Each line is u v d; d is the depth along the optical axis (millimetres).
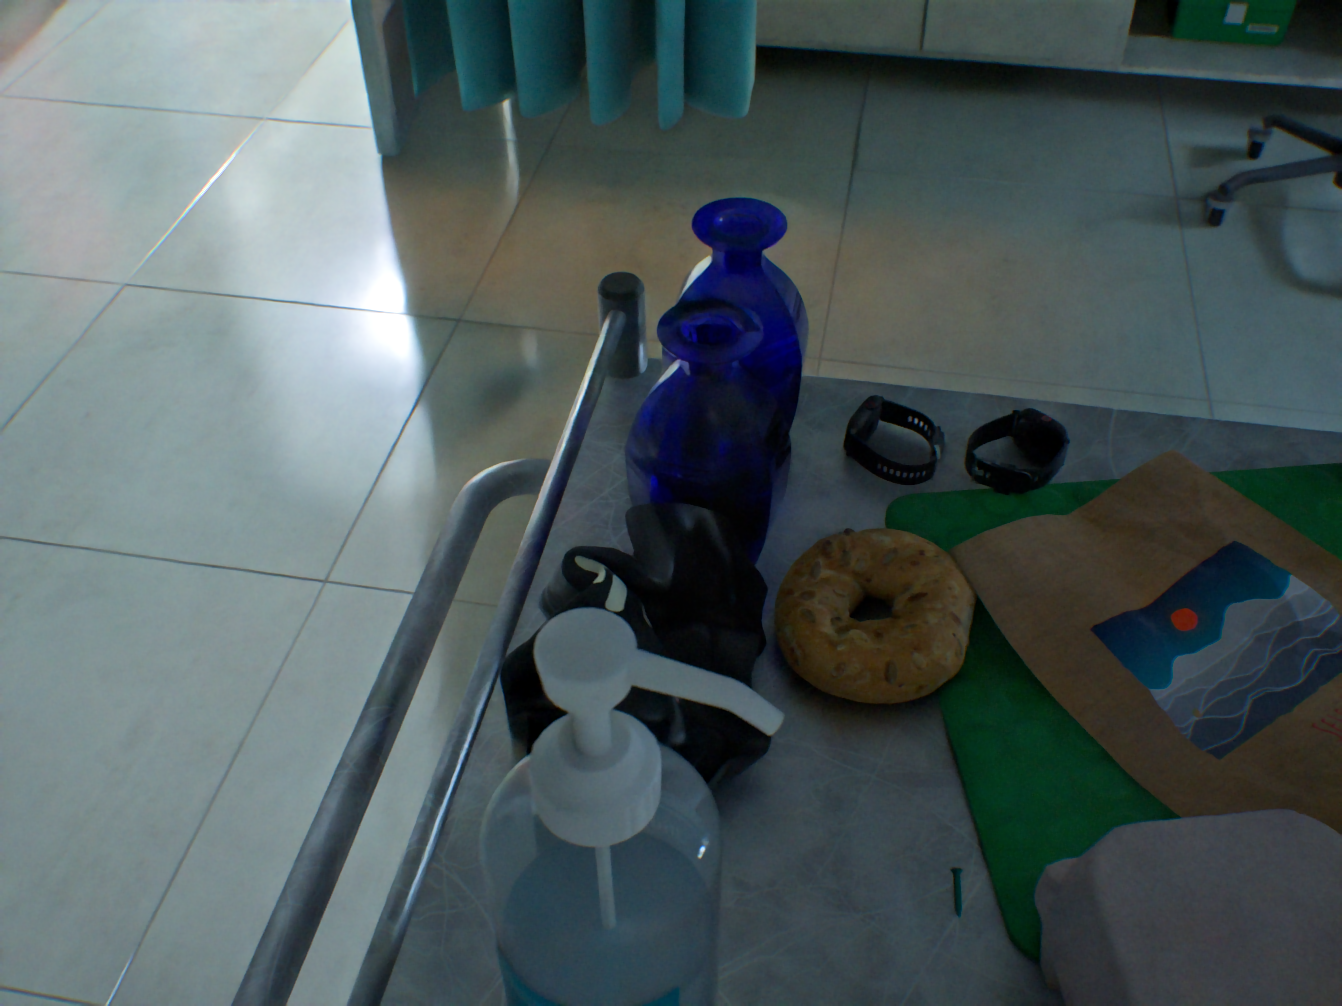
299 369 2116
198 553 1822
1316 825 425
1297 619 573
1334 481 645
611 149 2616
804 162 2573
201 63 2906
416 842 458
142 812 1523
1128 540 613
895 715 551
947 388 2068
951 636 544
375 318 2215
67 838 1499
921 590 562
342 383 2090
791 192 2493
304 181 2538
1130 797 516
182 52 2946
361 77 2850
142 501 1898
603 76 2005
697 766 518
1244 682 555
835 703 556
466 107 2090
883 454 669
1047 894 445
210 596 1764
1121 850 419
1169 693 545
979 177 2526
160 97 2792
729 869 500
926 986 466
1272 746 526
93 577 1791
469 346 2156
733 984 467
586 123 2694
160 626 1727
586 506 643
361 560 1809
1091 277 2282
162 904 1438
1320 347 2134
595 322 2200
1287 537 611
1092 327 2178
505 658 554
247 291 2274
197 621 1733
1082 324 2184
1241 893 409
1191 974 391
